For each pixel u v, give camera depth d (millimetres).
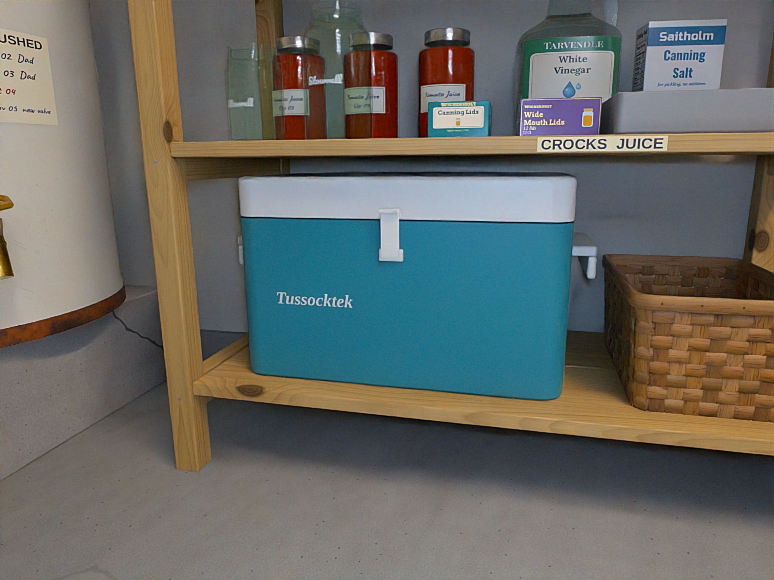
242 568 609
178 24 1066
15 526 681
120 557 627
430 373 729
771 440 601
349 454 847
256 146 670
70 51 824
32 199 770
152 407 1014
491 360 704
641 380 665
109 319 971
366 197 697
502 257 672
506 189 653
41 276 792
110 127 1153
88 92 877
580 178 951
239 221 1128
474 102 660
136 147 1148
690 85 777
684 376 650
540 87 775
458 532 666
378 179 689
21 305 771
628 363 697
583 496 736
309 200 716
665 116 577
